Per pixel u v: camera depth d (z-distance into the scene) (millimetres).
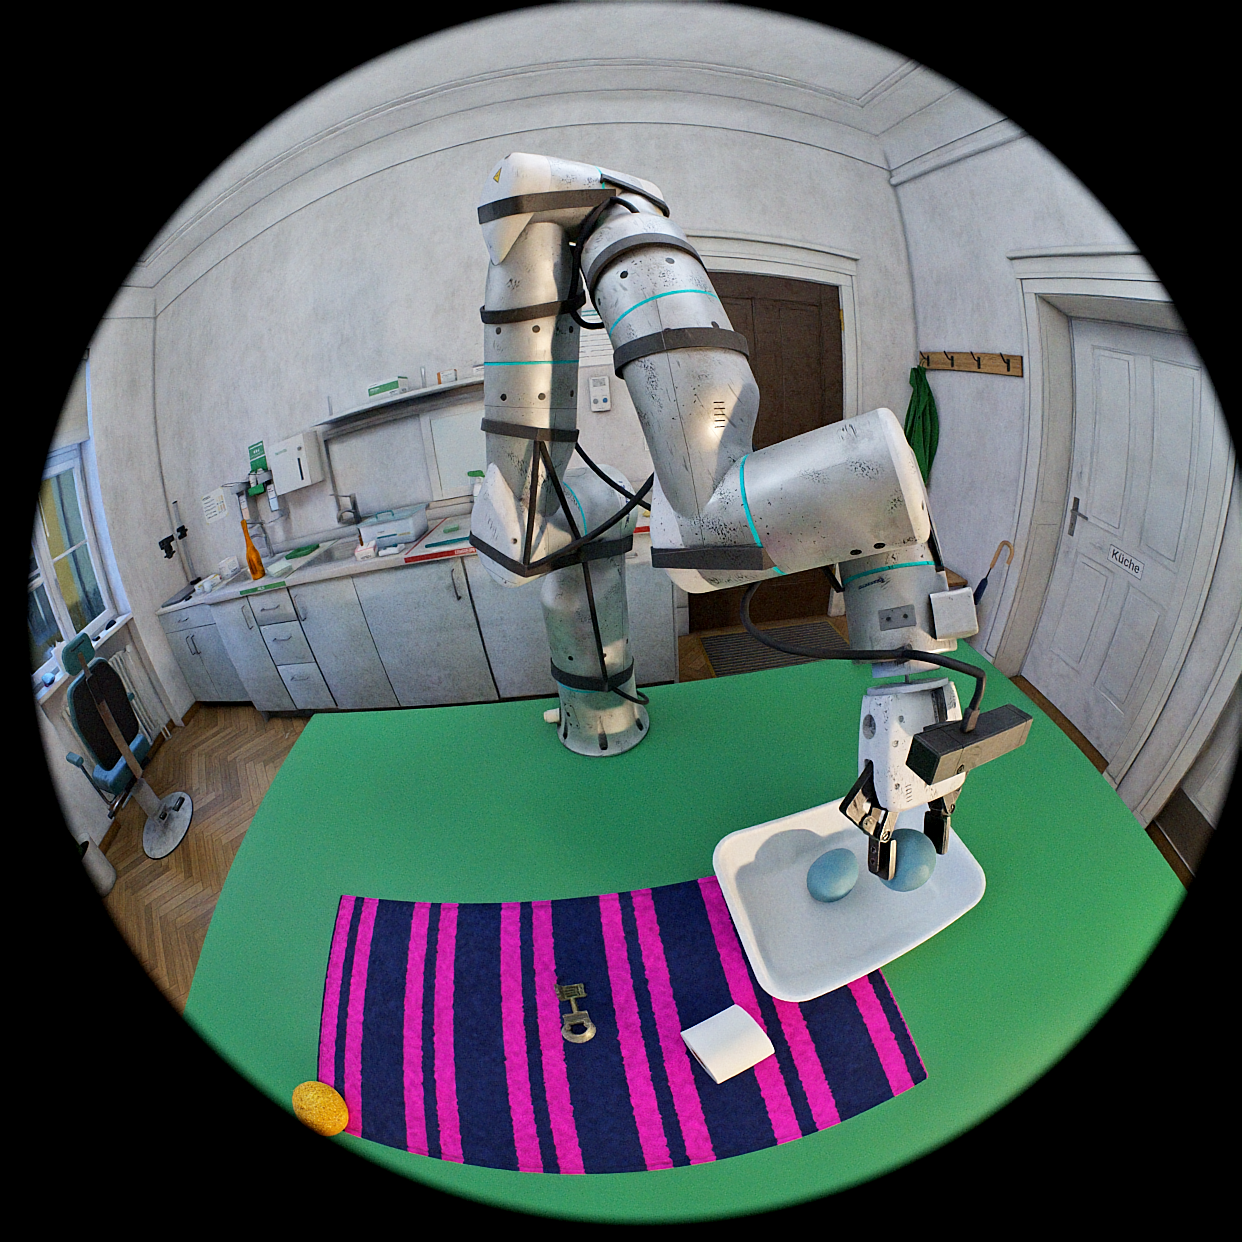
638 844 516
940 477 2106
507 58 569
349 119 603
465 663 1920
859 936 347
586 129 1233
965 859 356
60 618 707
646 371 298
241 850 419
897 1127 112
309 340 1587
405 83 525
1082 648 1416
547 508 466
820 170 1402
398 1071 198
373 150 972
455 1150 120
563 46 552
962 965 269
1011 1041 140
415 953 351
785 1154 124
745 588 2606
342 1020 235
